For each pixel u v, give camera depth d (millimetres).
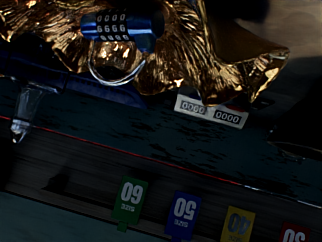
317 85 341
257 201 640
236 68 243
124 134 659
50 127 665
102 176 653
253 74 203
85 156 658
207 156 651
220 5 225
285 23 225
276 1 200
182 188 647
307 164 644
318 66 287
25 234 647
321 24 213
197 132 656
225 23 166
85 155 658
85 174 654
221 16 169
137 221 578
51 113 667
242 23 244
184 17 228
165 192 647
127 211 580
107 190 650
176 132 657
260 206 639
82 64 305
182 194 580
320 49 251
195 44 263
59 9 251
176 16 230
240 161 648
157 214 644
